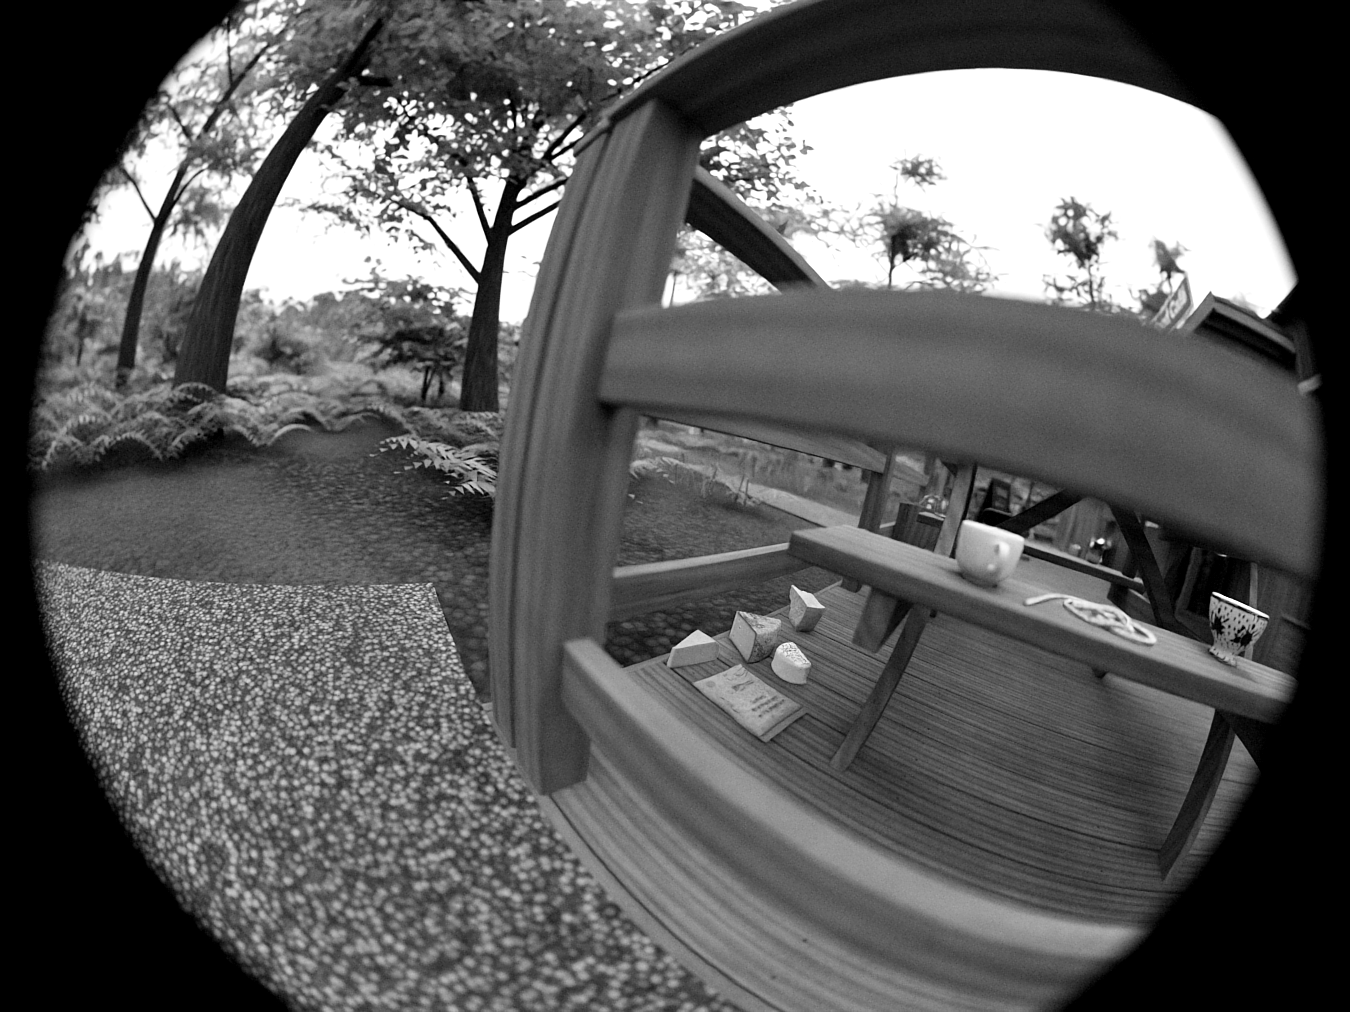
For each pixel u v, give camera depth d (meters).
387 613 0.736
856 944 0.108
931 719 0.699
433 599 0.878
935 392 0.147
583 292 0.341
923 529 1.864
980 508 3.575
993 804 0.382
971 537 0.423
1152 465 0.067
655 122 0.299
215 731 0.172
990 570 0.382
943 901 0.095
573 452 0.355
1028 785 0.391
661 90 0.279
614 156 0.333
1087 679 0.752
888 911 0.107
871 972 0.130
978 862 0.258
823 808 0.458
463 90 2.067
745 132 3.357
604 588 0.421
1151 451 0.067
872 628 0.468
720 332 0.245
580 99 3.196
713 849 0.219
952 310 0.137
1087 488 0.093
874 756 0.587
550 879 0.280
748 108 0.292
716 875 0.327
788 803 0.213
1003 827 0.311
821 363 0.192
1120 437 0.080
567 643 0.392
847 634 1.179
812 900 0.148
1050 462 0.107
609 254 0.323
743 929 0.235
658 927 0.235
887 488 1.583
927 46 0.117
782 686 0.843
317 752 0.296
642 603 0.670
